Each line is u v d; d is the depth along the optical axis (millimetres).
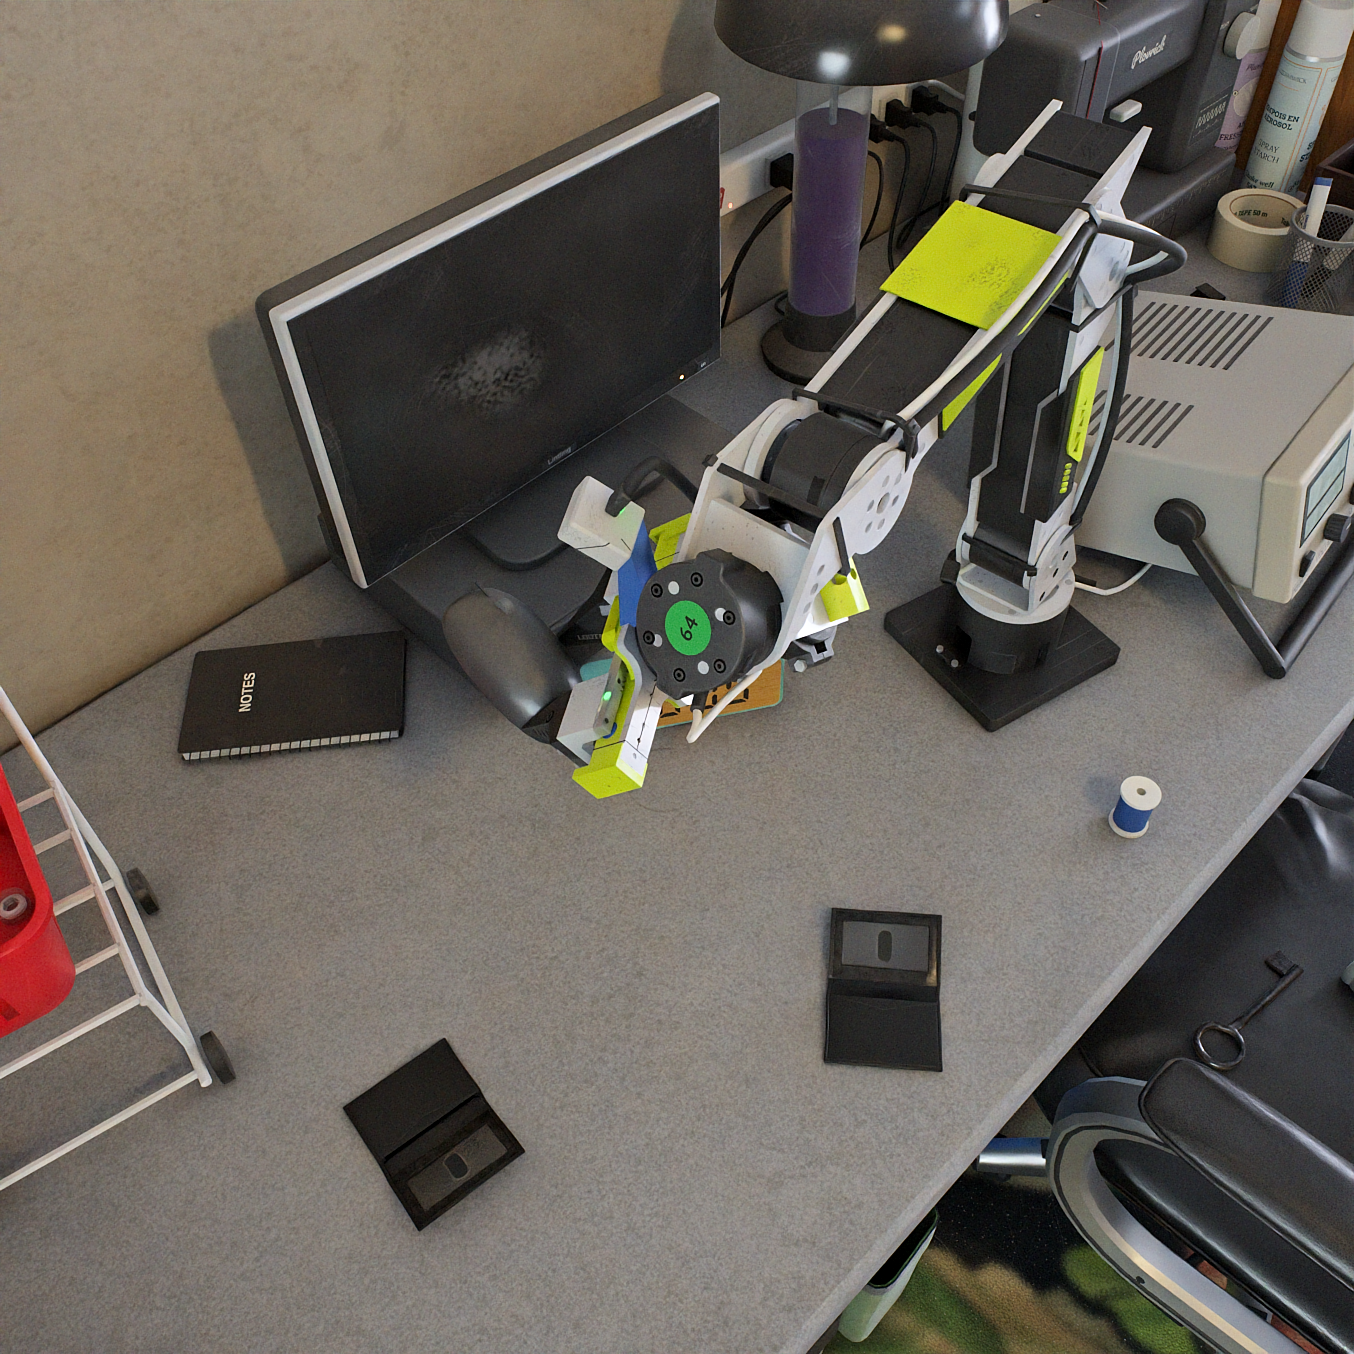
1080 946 876
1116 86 1244
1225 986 1149
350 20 923
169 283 935
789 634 592
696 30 1169
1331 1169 818
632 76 1144
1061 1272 1421
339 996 866
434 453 960
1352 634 1062
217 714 1021
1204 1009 1136
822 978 865
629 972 872
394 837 952
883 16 951
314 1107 814
